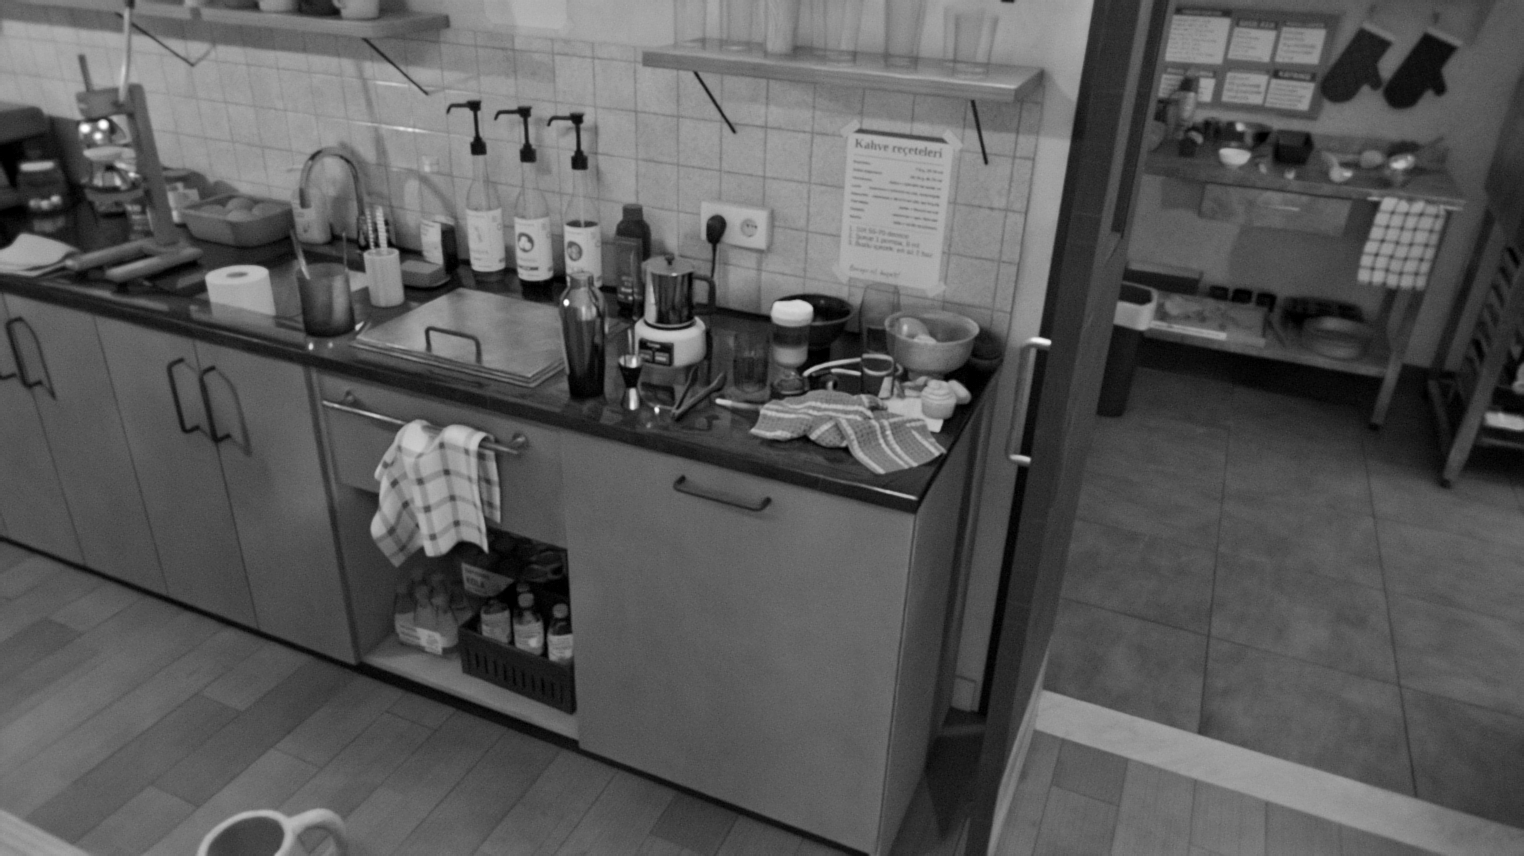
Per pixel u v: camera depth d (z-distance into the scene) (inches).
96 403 96.30
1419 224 139.35
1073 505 81.71
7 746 91.68
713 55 74.39
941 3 75.24
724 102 84.60
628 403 73.86
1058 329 59.21
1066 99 74.44
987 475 88.93
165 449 94.84
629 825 86.09
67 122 117.15
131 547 103.75
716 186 87.91
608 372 79.34
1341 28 157.36
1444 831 88.14
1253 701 101.84
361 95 99.08
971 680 97.91
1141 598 116.37
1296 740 97.26
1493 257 161.27
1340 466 145.38
